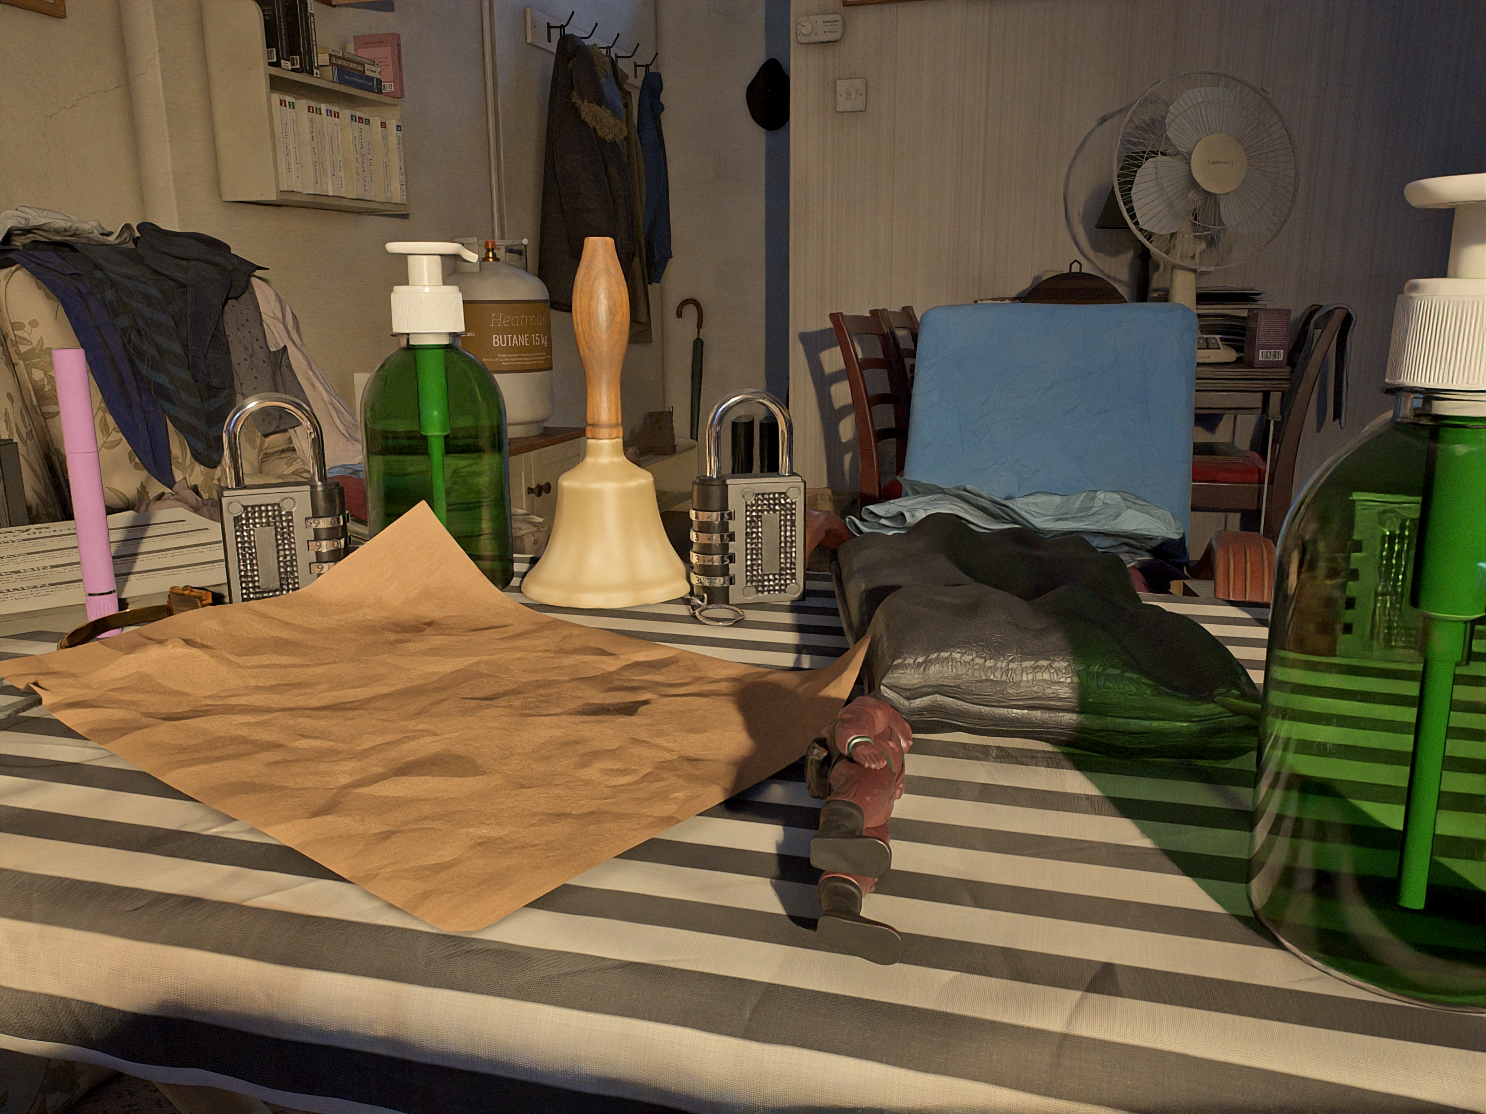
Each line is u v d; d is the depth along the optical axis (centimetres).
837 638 48.3
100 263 200.2
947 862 29.7
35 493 182.2
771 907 27.5
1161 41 317.6
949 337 224.3
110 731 37.6
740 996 24.0
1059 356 218.3
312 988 25.8
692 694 41.0
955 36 332.5
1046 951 25.7
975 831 31.4
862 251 352.8
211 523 66.8
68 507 192.9
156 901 28.0
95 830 31.5
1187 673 35.3
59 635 49.8
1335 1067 21.7
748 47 489.0
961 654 35.6
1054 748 36.8
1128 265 331.7
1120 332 215.5
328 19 299.2
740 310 513.6
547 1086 24.3
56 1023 27.9
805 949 25.7
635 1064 23.8
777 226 501.1
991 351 221.7
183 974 26.7
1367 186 310.6
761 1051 23.2
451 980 25.2
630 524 53.6
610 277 52.5
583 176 390.0
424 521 52.2
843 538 181.8
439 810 32.0
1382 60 303.8
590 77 390.8
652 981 24.6
